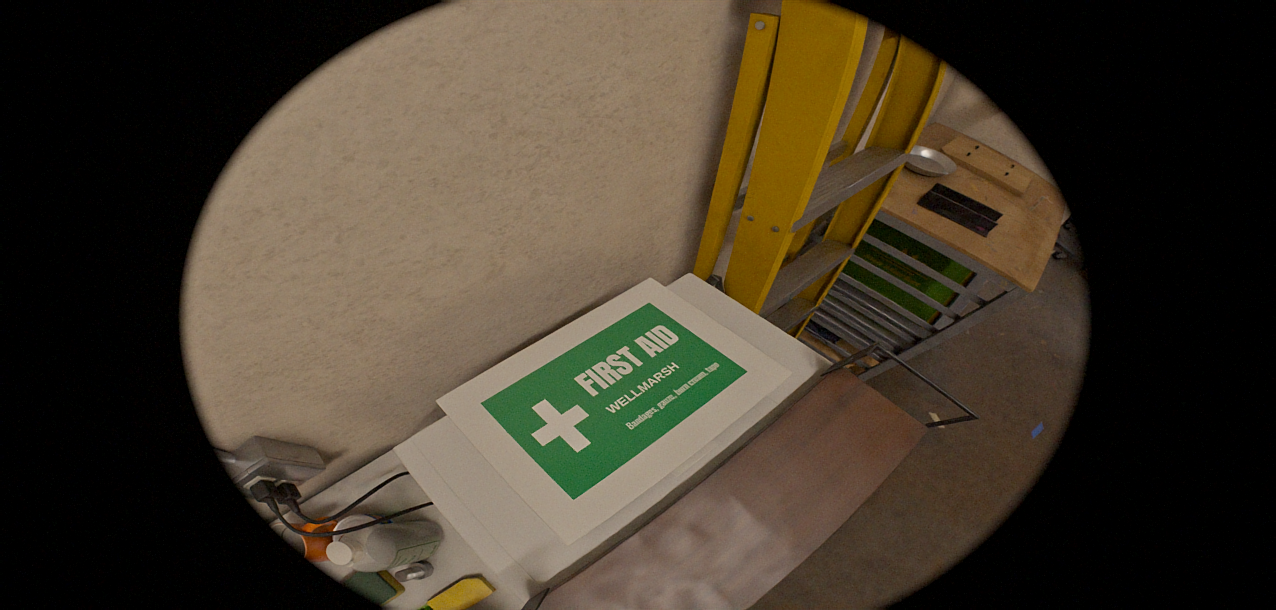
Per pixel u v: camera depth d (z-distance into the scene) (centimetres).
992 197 82.3
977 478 129.7
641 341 37.1
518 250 42.1
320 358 35.2
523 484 29.4
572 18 24.1
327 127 20.6
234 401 31.0
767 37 30.7
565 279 52.9
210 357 26.1
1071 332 169.0
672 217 57.9
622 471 30.1
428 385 52.0
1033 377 154.6
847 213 78.1
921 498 126.9
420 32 19.0
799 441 36.8
